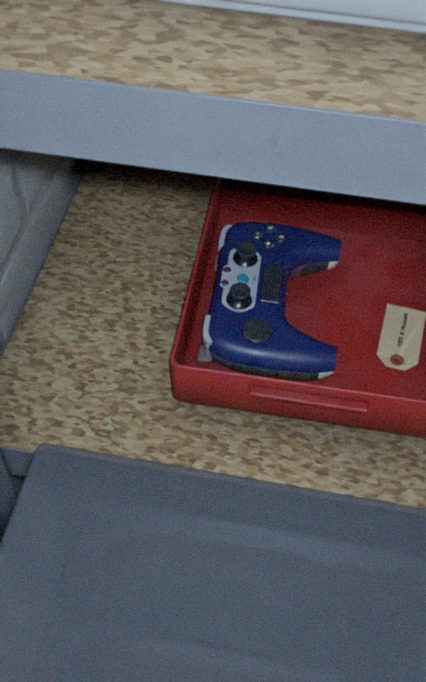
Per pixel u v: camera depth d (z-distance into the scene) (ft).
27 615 2.234
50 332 2.253
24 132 1.197
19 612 2.239
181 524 3.031
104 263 2.428
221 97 1.087
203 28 1.202
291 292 2.336
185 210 2.587
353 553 3.163
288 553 1.551
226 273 2.181
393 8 1.167
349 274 2.386
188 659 1.513
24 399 2.106
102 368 2.176
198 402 2.069
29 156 2.261
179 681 1.633
